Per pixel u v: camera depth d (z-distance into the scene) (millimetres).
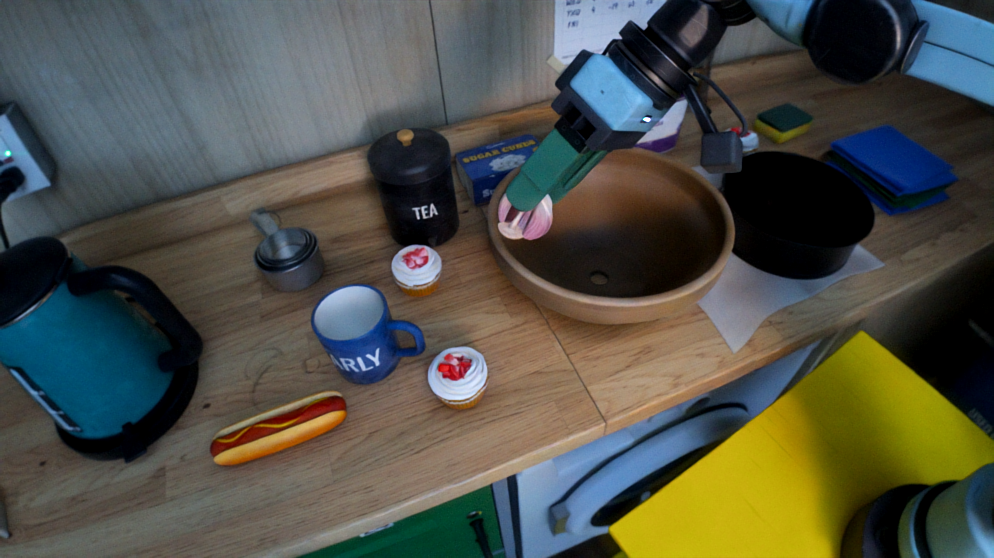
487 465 508
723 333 606
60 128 594
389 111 776
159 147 671
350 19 660
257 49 638
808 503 497
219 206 752
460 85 792
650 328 617
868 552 419
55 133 595
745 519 491
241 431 508
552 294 502
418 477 502
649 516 499
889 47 245
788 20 287
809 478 514
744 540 477
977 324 836
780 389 952
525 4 738
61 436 510
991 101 241
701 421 820
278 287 670
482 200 782
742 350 590
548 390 564
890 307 783
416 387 573
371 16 667
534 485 772
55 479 496
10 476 494
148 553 448
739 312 627
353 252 728
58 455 517
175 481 500
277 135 732
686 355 589
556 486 819
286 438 507
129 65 584
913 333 1006
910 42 245
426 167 628
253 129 711
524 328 624
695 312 632
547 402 554
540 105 860
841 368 605
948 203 762
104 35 547
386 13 672
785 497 503
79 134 611
